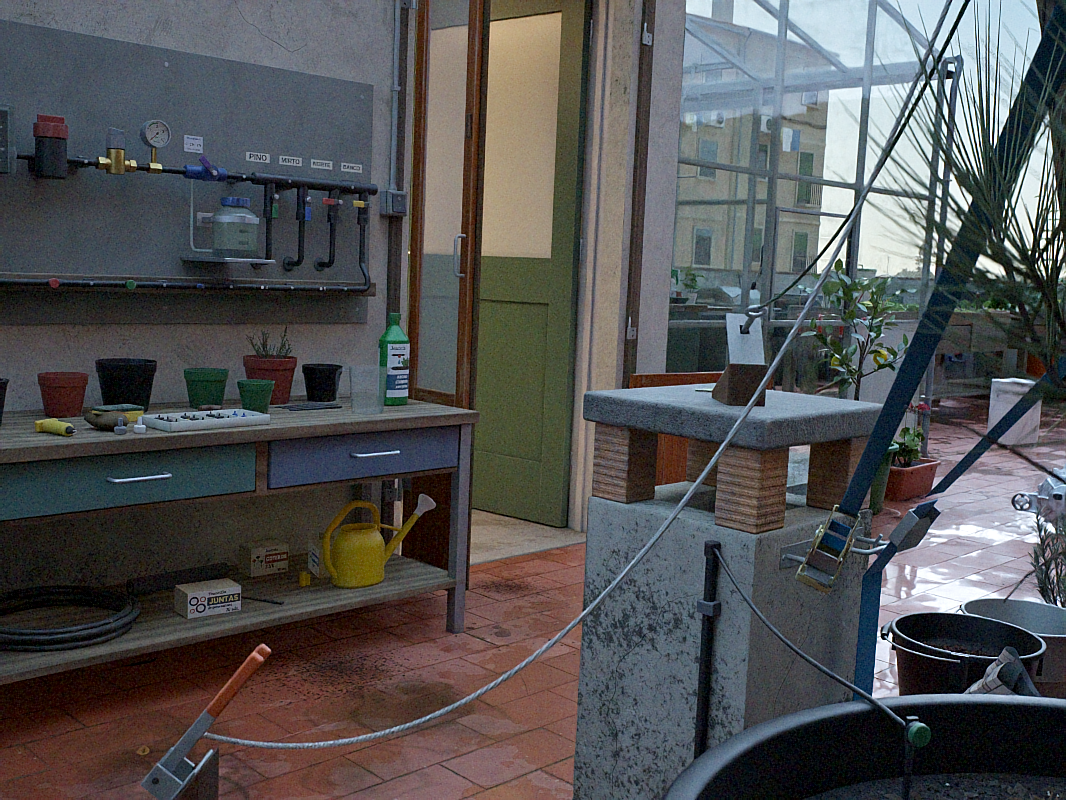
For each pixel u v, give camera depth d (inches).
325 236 125.27
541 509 171.68
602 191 162.58
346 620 122.46
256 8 116.87
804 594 63.41
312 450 104.54
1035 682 96.04
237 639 114.94
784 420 59.17
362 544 113.60
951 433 299.47
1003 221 23.01
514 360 174.03
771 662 61.86
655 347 168.02
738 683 60.63
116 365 103.28
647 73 158.80
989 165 25.31
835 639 66.37
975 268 25.38
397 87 129.18
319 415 109.38
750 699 60.85
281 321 122.58
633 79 158.11
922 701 47.59
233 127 116.10
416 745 91.47
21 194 102.33
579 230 165.52
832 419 62.46
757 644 60.74
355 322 129.36
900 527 61.71
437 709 99.08
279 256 121.52
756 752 42.66
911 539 62.04
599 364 164.65
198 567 113.36
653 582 64.57
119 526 112.81
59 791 81.18
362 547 113.54
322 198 124.45
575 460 169.06
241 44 116.17
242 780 84.10
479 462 179.27
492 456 177.42
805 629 63.97
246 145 117.34
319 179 120.65
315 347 126.58
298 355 125.15
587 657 68.59
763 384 35.37
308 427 102.88
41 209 103.70
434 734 93.75
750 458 59.49
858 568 67.35
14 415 100.79
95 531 111.12
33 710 95.18
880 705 46.42
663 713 64.51
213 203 115.49
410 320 132.77
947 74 226.23
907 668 90.99
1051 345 24.94
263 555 116.96
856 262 207.47
